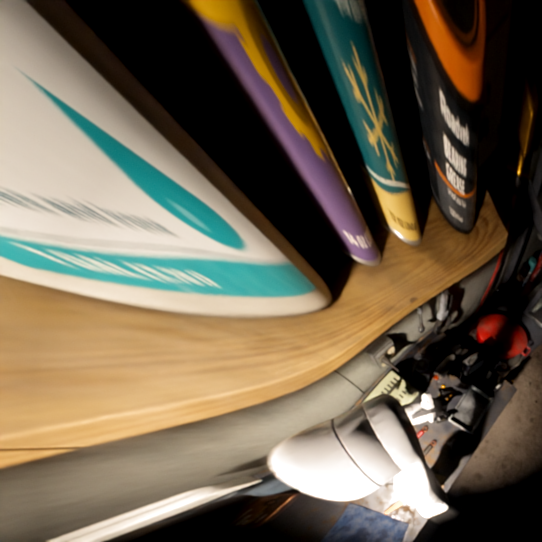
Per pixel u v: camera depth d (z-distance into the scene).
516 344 1.102
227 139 0.228
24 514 0.399
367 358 0.533
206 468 0.456
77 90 0.145
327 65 0.219
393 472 0.155
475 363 0.798
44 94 0.143
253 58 0.182
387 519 0.683
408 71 0.271
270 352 0.194
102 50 0.152
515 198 0.603
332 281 0.227
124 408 0.171
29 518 0.406
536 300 1.040
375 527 0.660
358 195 0.263
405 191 0.252
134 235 0.161
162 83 0.223
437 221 0.309
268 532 0.584
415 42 0.255
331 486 0.114
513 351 1.091
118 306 0.182
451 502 1.636
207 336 0.187
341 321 0.220
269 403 0.406
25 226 0.155
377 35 0.312
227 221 0.168
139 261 0.166
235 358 0.187
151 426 0.180
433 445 0.814
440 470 0.819
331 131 0.266
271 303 0.192
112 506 0.440
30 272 0.168
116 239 0.161
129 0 0.229
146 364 0.177
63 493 0.395
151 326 0.182
